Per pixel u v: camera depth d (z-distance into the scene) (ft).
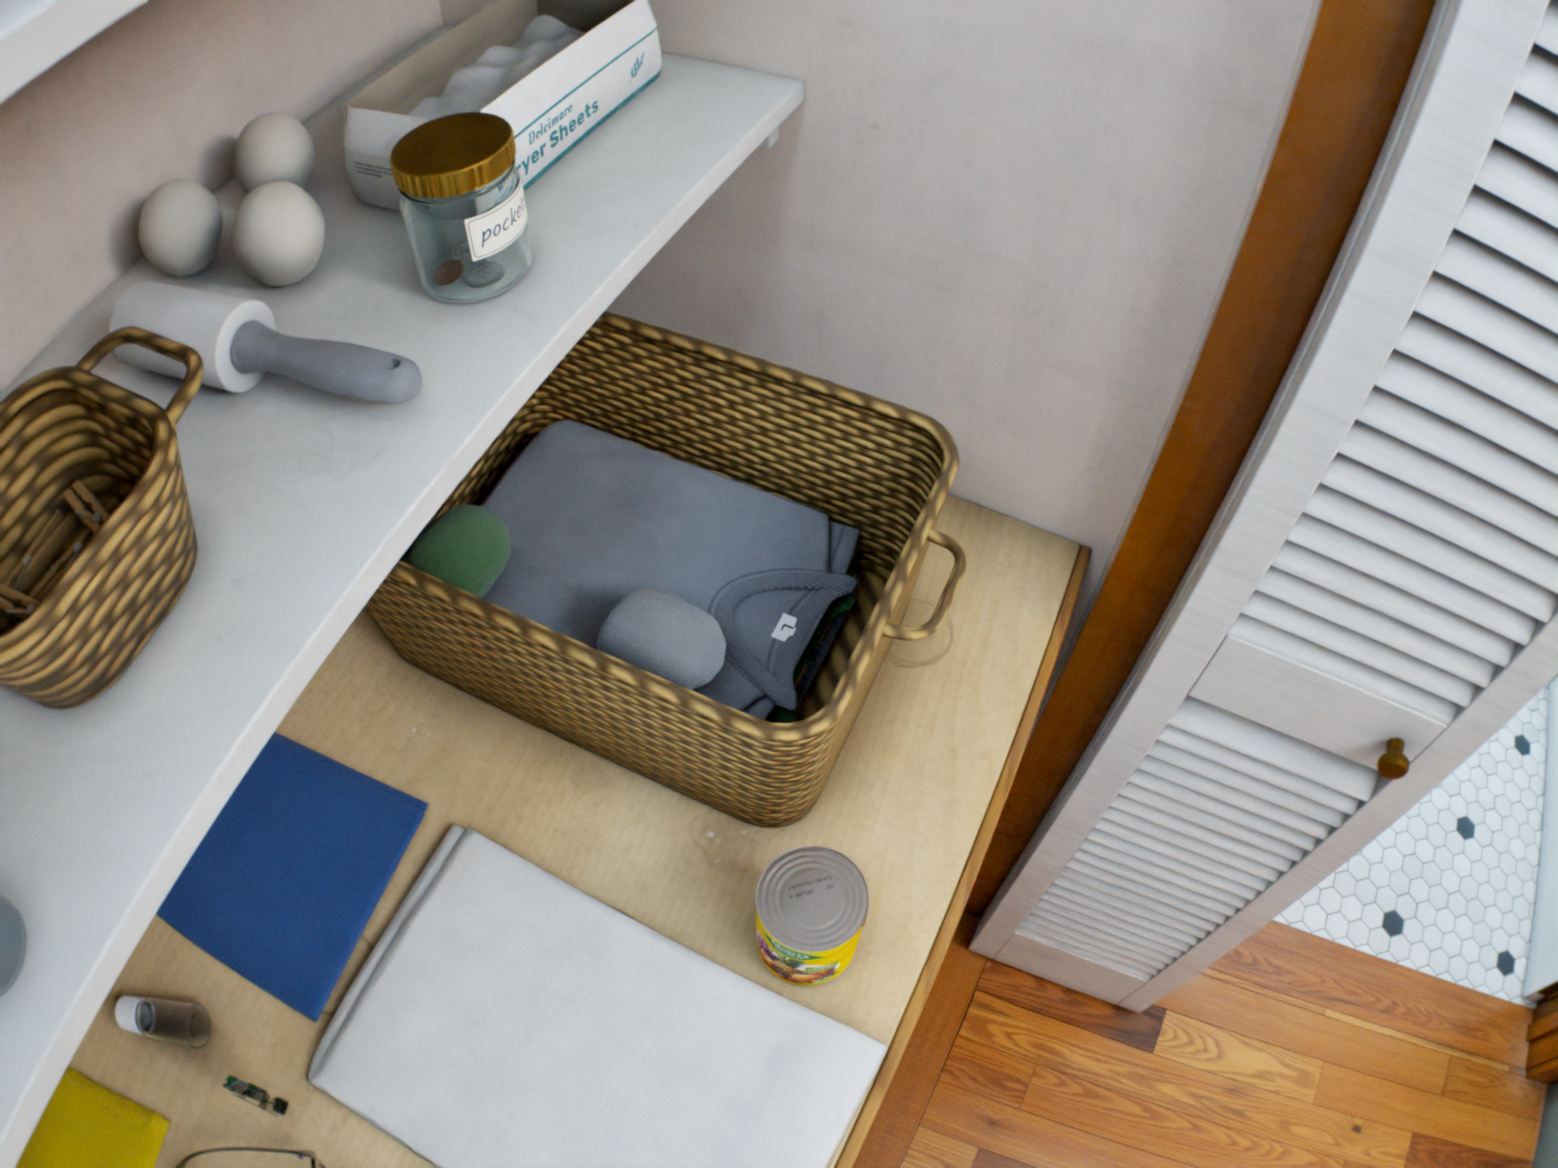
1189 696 3.007
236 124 2.081
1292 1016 5.086
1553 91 1.222
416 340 1.767
